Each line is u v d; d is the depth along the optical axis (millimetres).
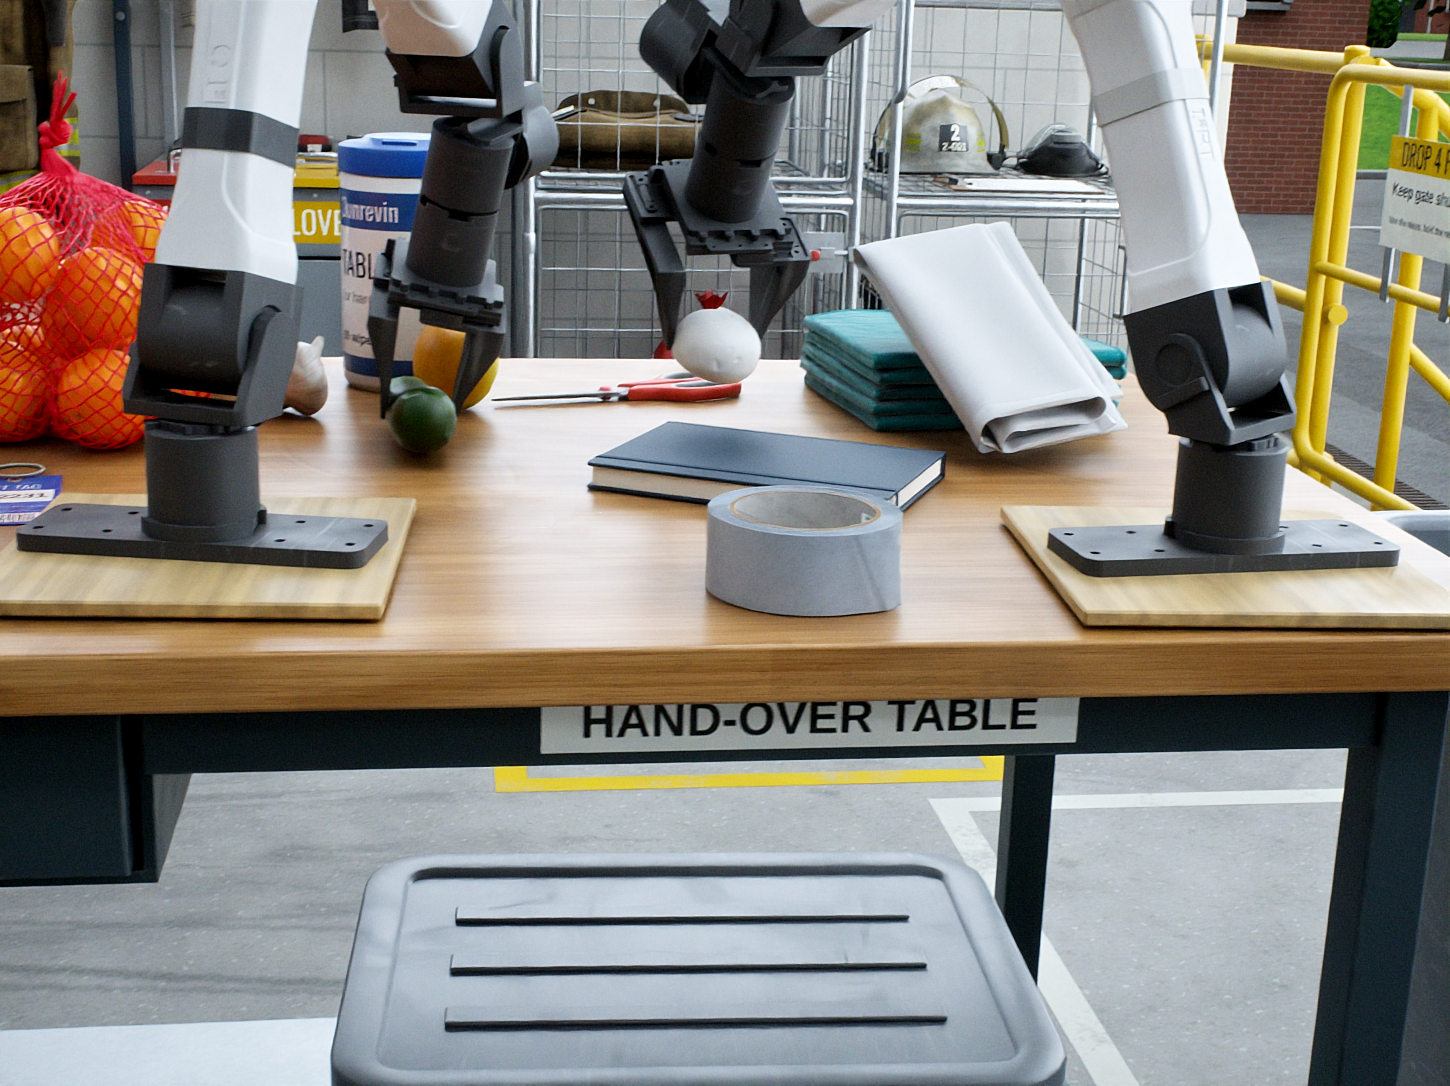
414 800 2967
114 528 1110
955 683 1032
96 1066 1771
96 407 1342
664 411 1561
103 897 2626
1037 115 4778
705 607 1072
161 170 4106
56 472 1314
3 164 3795
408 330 1574
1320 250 3958
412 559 1143
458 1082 1298
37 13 3826
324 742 1043
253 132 1078
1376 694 1117
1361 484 3770
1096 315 4932
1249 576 1123
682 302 4785
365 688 991
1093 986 2473
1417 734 1122
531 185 3837
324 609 1023
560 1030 1377
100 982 2406
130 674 973
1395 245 3621
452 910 1550
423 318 1372
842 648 1019
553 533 1206
